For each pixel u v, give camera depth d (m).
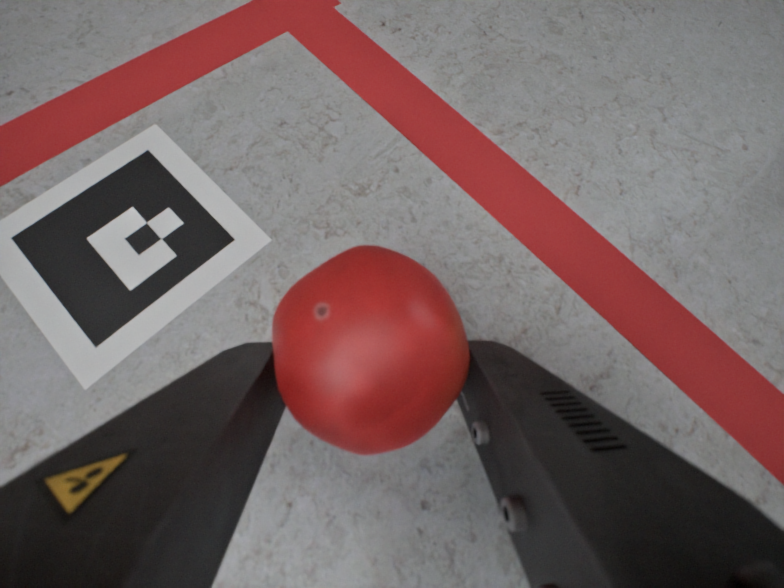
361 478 0.117
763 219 0.163
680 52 0.198
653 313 0.143
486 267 0.145
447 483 0.118
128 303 0.130
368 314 0.068
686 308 0.145
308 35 0.180
